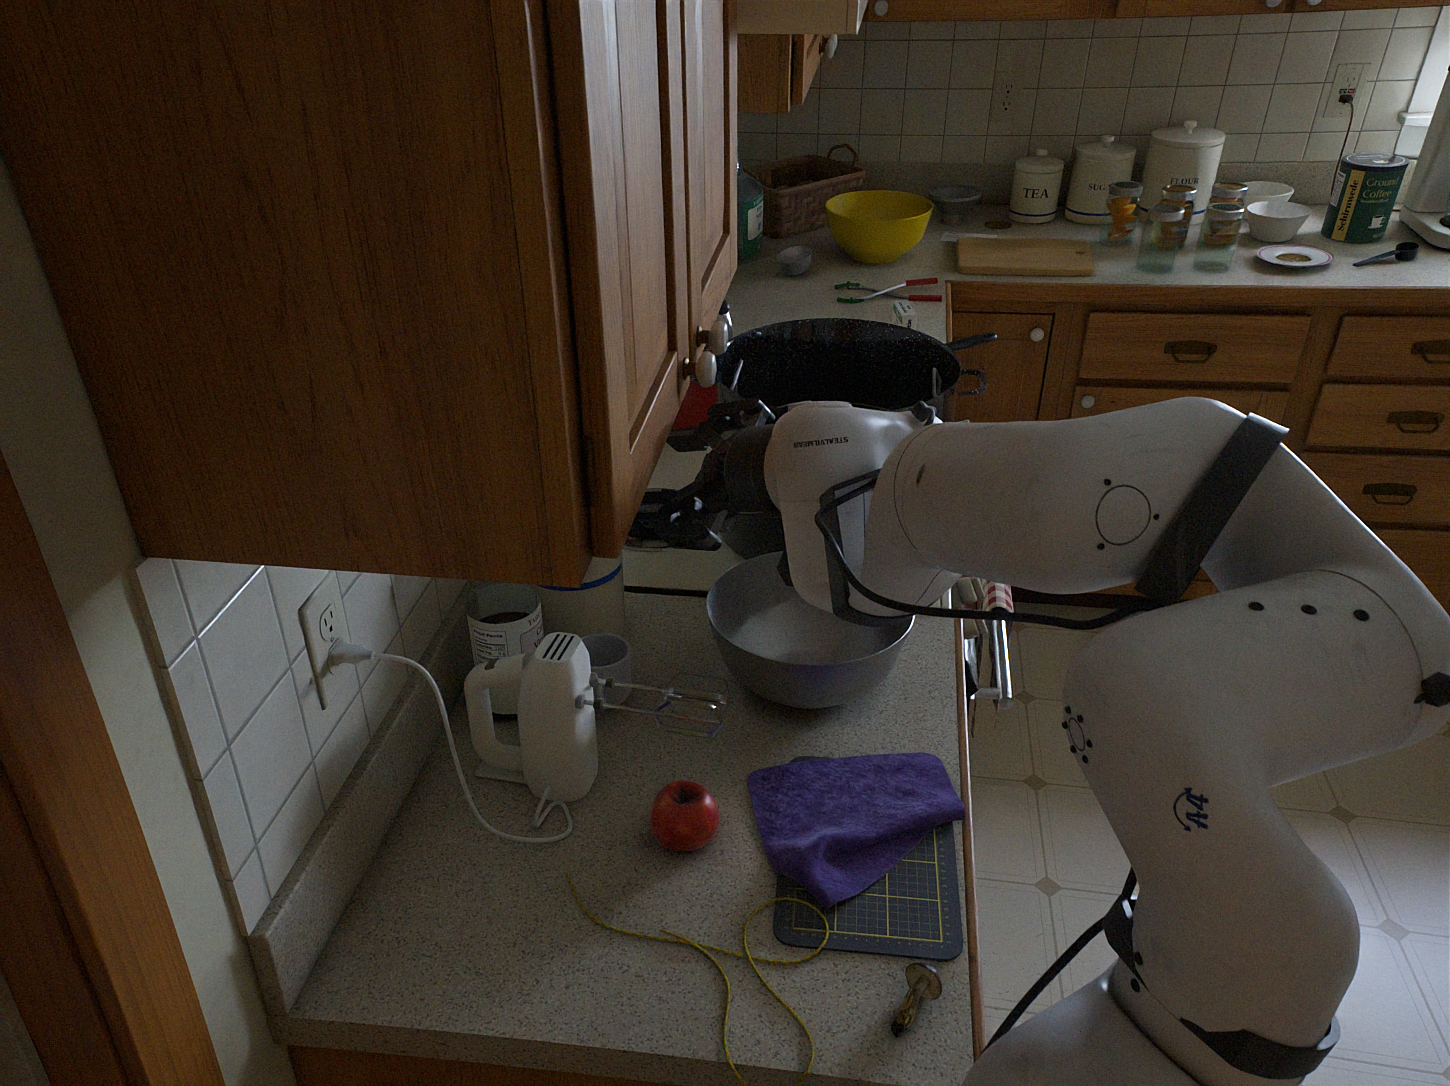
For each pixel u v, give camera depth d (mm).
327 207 712
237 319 759
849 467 800
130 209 731
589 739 1317
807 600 828
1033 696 2960
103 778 828
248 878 1043
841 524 806
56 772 782
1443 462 2848
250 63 676
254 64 676
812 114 3201
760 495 944
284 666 1072
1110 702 492
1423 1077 2119
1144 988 556
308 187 708
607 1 738
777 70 2024
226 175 711
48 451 776
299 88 679
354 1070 1160
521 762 1345
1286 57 3004
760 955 1152
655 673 1522
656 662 1542
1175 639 502
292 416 790
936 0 2734
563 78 685
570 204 721
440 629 1432
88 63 690
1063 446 568
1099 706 496
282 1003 1097
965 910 1198
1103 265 2819
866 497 809
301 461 808
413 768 1350
